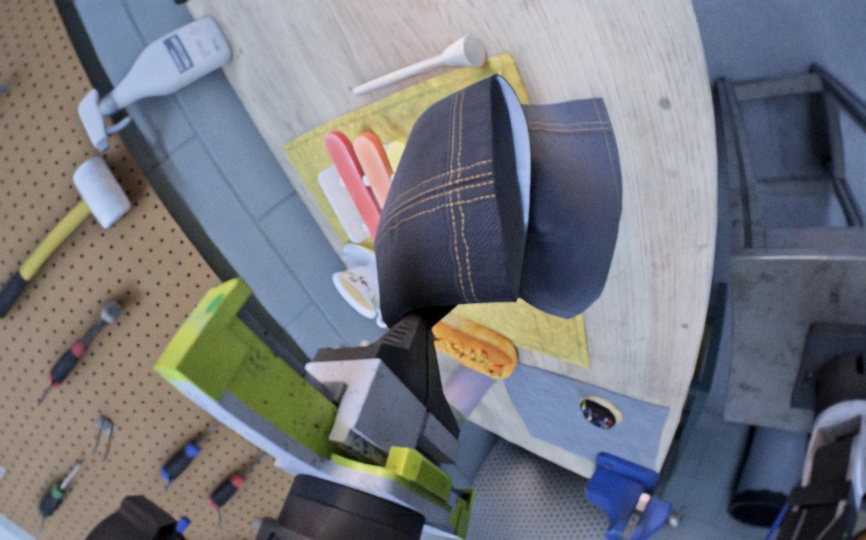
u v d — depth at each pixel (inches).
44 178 11.96
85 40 11.56
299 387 4.00
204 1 14.10
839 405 5.20
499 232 5.43
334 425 4.23
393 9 8.99
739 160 12.94
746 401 12.11
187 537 20.60
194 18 16.15
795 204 22.66
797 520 4.18
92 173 12.97
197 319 3.32
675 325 10.18
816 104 14.33
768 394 10.70
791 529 4.15
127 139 16.00
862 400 4.21
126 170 15.85
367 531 3.70
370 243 22.19
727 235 33.01
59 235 12.66
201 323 3.13
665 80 5.69
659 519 15.76
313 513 3.80
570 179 7.40
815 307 7.02
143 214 17.21
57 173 12.56
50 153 11.89
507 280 5.59
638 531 15.20
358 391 4.49
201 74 16.09
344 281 23.12
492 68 8.58
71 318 14.58
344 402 4.46
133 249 17.12
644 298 10.58
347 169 13.20
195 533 21.13
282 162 22.99
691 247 8.03
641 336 11.79
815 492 4.20
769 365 10.05
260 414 3.44
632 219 9.05
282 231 24.89
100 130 12.65
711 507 39.15
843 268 5.39
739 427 46.08
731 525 33.97
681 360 10.86
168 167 18.40
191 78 15.59
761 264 8.47
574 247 7.81
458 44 7.83
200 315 3.36
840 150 12.49
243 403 3.29
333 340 29.41
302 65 13.87
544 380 19.45
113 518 2.94
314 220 26.49
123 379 17.36
